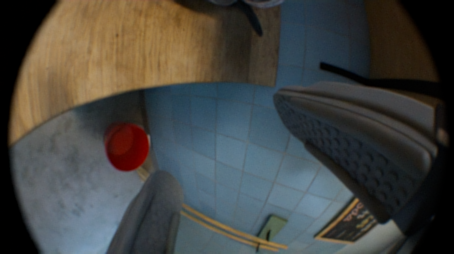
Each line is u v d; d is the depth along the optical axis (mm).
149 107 763
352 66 208
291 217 527
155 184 64
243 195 624
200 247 856
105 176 642
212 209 852
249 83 380
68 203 296
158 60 119
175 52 135
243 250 856
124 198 818
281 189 496
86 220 419
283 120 70
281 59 318
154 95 685
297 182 447
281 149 434
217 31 184
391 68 78
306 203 457
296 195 469
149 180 62
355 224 326
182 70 158
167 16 95
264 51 314
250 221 696
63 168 301
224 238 966
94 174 550
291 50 290
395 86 78
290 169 444
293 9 216
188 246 845
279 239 646
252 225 706
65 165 318
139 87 112
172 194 72
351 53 192
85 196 458
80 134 425
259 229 691
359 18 106
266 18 258
